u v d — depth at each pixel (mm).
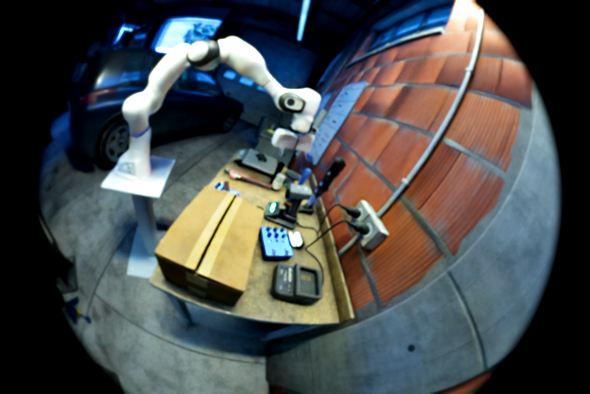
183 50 278
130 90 713
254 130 4924
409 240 381
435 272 265
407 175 464
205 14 2336
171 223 1169
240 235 361
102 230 594
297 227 725
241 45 346
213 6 2309
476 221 206
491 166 181
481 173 211
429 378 92
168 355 393
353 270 539
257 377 568
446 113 334
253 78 483
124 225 805
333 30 3272
